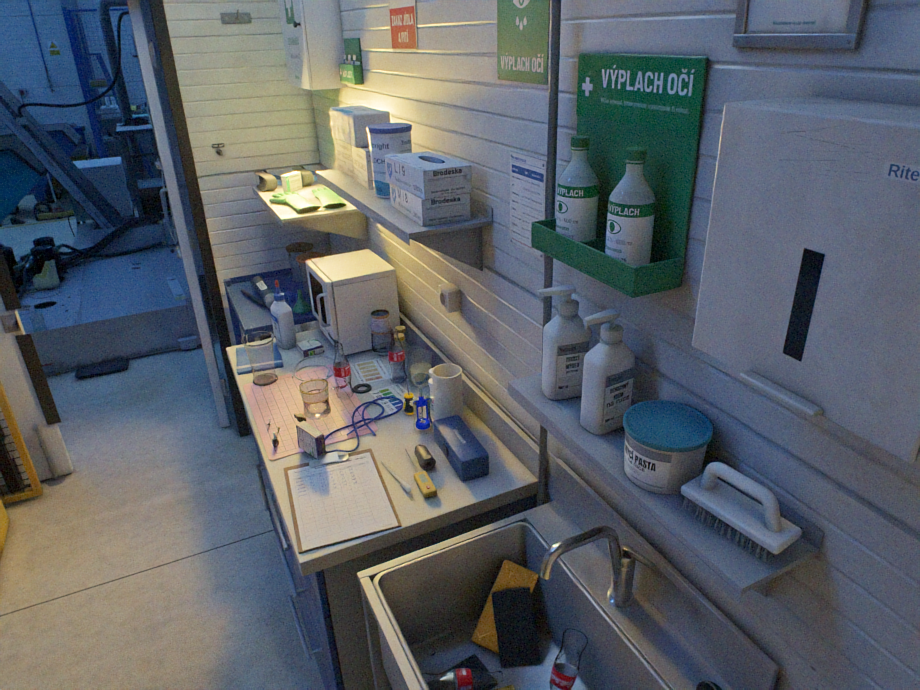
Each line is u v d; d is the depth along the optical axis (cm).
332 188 200.8
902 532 76.1
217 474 307.1
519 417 165.3
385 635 119.1
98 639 222.2
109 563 255.2
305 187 278.0
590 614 126.5
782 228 66.4
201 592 241.2
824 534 86.6
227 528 272.9
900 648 79.4
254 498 290.5
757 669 100.7
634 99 101.0
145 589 242.8
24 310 383.0
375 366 211.7
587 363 110.2
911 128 52.8
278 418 183.8
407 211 159.1
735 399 96.4
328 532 140.9
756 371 73.6
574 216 111.0
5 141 584.2
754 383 72.0
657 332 109.4
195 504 287.4
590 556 136.0
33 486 287.4
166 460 318.0
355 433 176.1
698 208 94.9
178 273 482.2
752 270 71.1
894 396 59.2
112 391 382.0
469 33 145.9
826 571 87.6
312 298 228.5
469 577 144.9
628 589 122.1
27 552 261.2
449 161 154.6
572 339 119.8
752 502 90.4
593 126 111.7
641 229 98.6
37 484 287.9
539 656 140.0
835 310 62.9
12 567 253.6
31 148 533.7
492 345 170.8
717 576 85.8
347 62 226.5
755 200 68.7
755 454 95.0
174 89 262.0
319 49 228.6
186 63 260.9
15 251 648.7
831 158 59.8
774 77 78.8
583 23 109.3
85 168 617.3
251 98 277.2
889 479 76.3
